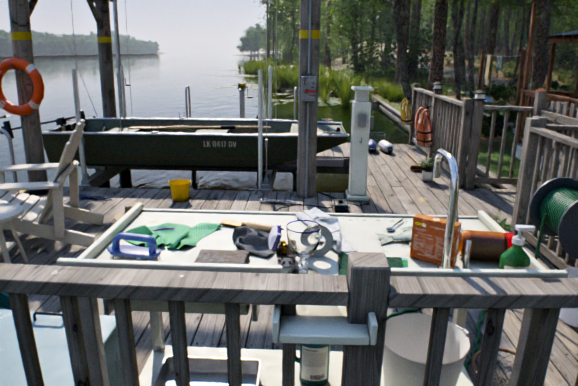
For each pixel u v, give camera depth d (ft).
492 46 58.838
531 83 49.149
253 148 17.743
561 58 129.762
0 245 9.692
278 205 15.340
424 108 21.563
